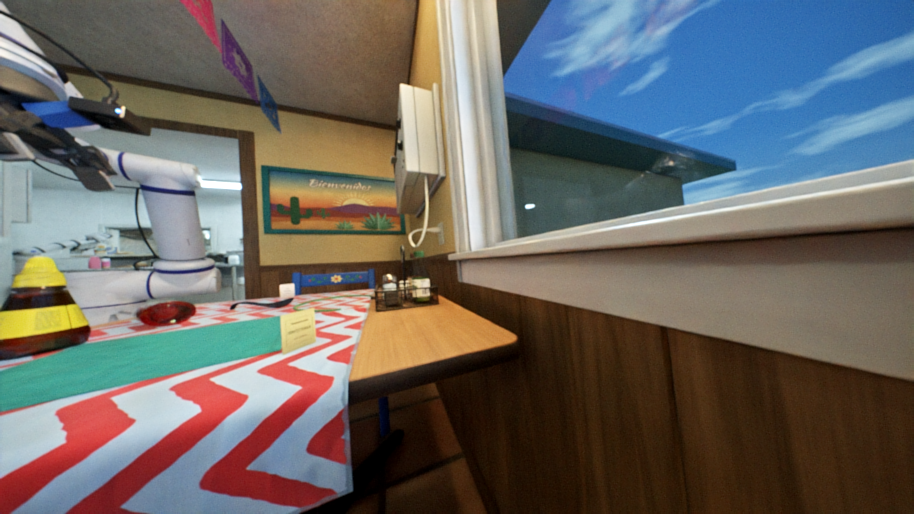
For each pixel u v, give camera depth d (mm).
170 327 388
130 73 1177
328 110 1521
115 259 2751
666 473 167
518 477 379
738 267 121
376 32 1026
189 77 1217
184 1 694
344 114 1568
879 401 92
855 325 91
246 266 1323
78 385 190
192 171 732
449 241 698
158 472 130
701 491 149
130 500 126
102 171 288
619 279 183
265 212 1366
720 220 106
